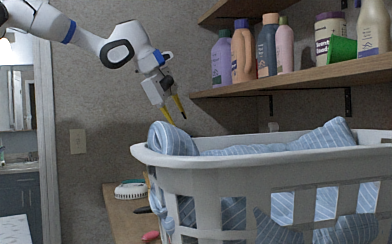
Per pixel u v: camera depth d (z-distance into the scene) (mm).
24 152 4059
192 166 485
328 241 549
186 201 549
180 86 1921
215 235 520
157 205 605
